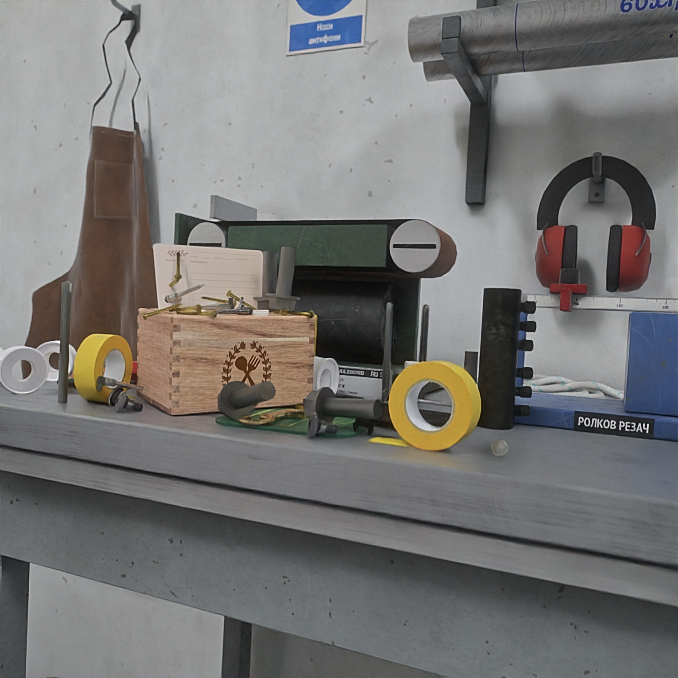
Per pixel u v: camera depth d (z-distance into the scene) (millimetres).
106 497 606
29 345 1437
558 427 626
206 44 1291
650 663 424
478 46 885
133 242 1348
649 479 433
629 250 906
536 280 1044
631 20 801
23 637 712
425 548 459
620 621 431
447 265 919
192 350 588
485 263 1076
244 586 547
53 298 1434
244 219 1053
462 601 473
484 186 1062
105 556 608
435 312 1111
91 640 1429
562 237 948
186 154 1313
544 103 1036
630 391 623
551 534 410
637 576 405
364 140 1159
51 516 634
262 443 493
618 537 394
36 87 1476
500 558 438
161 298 655
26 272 1495
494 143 1068
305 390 661
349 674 1183
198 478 517
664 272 971
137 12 1354
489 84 1048
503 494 421
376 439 523
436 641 481
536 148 1042
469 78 940
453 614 476
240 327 613
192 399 593
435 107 1107
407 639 490
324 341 955
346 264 906
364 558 504
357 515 480
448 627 478
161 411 608
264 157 1241
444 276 1104
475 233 1082
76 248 1433
